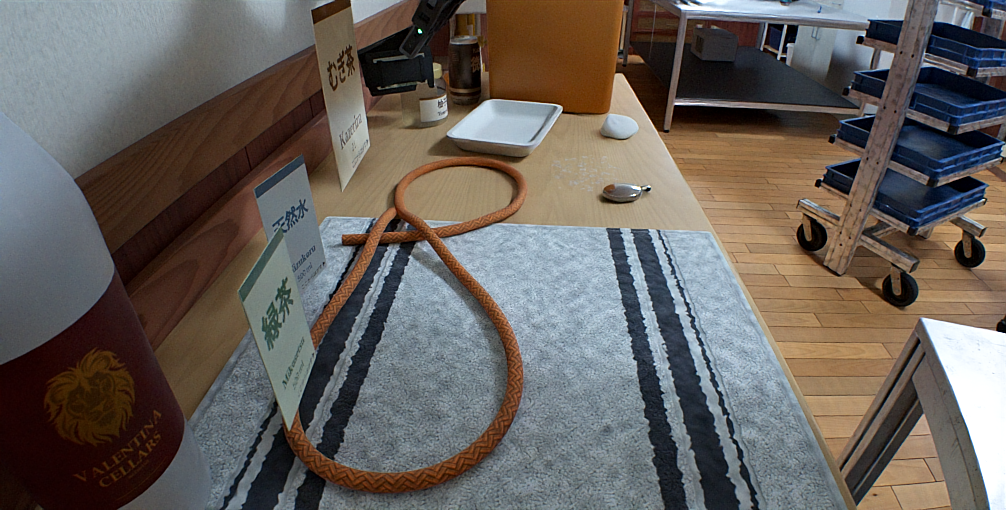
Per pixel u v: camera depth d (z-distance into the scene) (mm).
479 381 315
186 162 377
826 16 2793
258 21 500
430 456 270
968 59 1285
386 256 439
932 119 1428
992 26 1577
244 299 184
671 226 486
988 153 1610
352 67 383
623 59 4707
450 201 536
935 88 1779
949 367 432
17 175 142
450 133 646
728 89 3234
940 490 1069
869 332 1573
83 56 289
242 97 451
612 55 730
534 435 281
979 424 372
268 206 266
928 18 1329
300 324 241
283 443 276
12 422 150
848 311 1668
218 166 422
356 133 395
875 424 546
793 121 3403
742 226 2172
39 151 157
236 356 335
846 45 3366
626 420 289
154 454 201
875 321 1618
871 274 1850
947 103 1379
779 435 275
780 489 247
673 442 275
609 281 404
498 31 732
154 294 341
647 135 701
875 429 543
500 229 476
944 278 1813
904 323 1602
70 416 164
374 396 306
